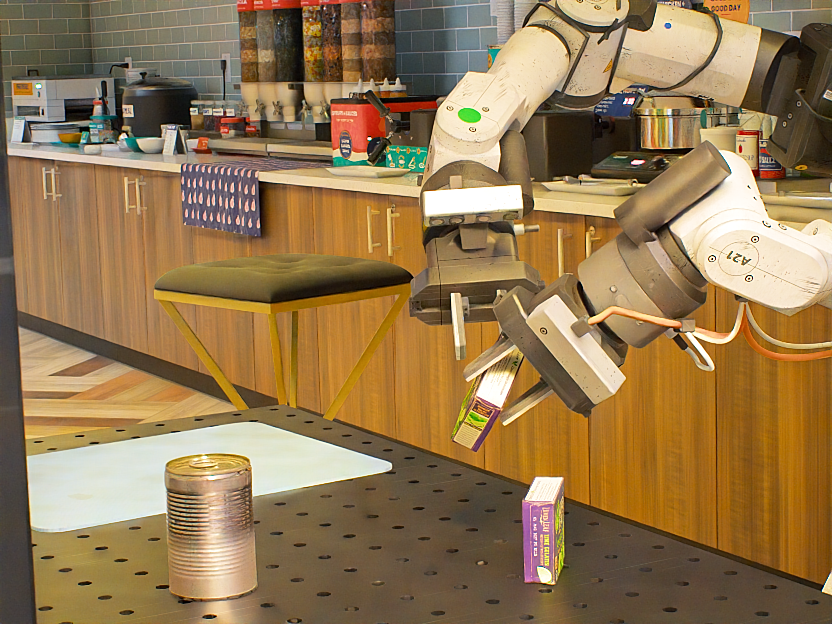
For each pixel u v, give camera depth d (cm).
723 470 403.1
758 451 392.0
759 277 142.6
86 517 177.7
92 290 753.1
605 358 144.7
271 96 690.5
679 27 193.8
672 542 163.6
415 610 146.0
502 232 170.5
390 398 535.5
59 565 162.4
